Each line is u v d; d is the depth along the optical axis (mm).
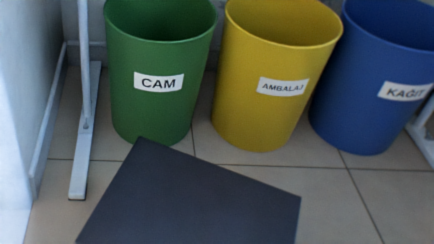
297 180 846
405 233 761
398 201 816
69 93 1028
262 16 915
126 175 657
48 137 869
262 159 886
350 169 874
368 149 888
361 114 836
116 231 580
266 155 895
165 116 827
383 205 807
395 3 885
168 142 890
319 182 844
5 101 596
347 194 824
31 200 772
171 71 747
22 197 745
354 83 812
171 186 644
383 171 874
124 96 820
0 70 560
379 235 756
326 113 903
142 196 627
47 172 836
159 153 695
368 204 807
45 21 838
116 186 640
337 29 780
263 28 932
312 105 963
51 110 892
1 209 766
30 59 724
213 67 1117
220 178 660
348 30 793
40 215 759
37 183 777
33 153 774
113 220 593
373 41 746
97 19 1035
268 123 835
